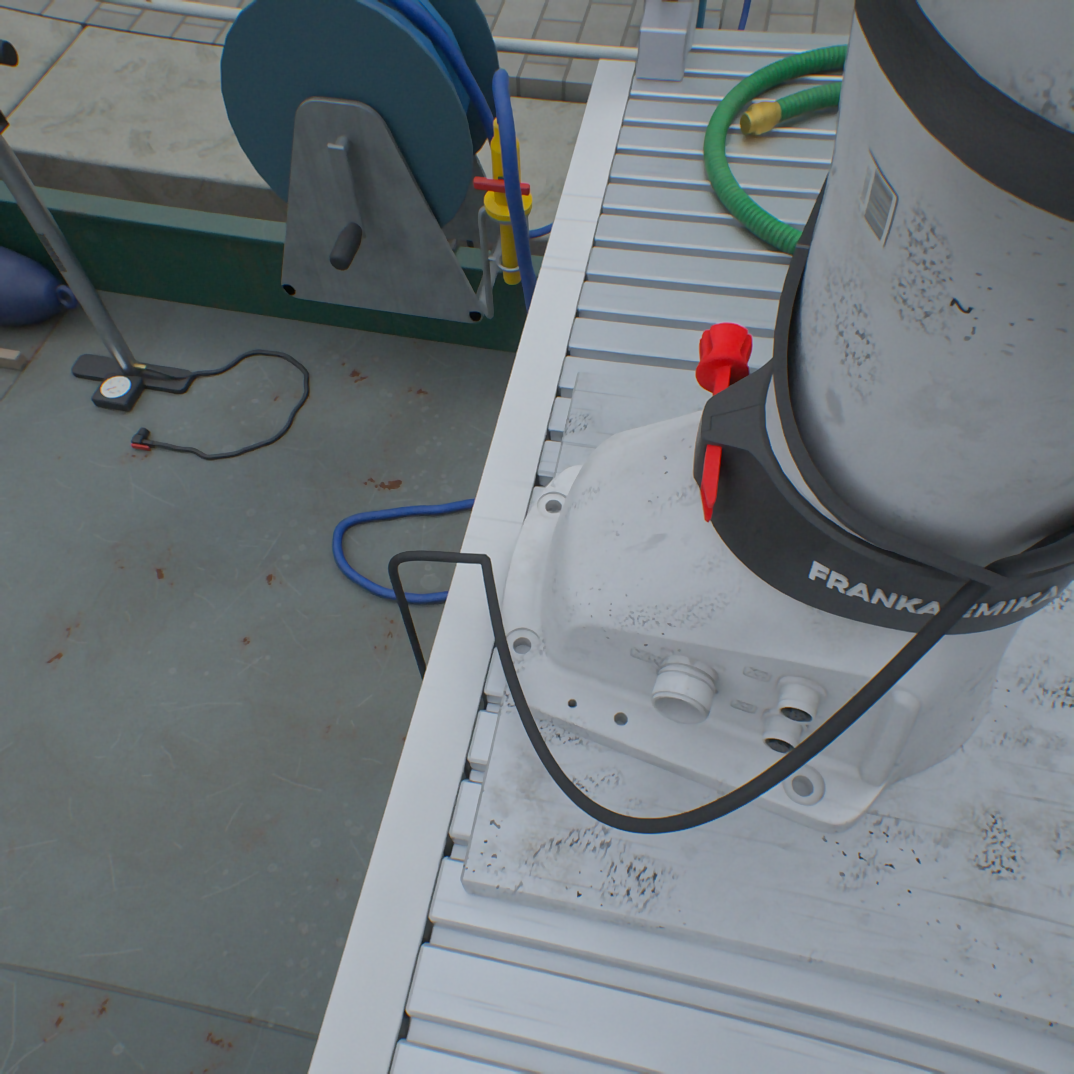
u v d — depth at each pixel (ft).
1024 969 1.092
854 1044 1.135
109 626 4.770
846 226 0.684
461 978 1.153
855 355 0.745
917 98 0.389
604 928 1.178
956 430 0.720
